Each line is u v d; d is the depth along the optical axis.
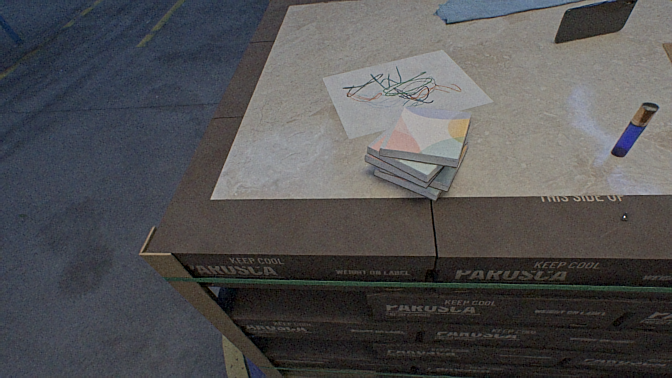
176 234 0.529
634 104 0.606
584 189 0.502
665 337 0.601
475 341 0.713
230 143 0.656
